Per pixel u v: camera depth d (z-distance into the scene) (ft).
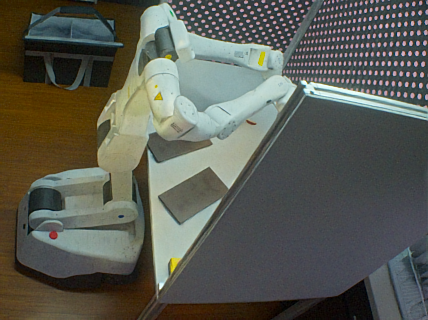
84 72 9.663
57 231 6.512
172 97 4.107
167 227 5.531
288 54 7.543
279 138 2.617
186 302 5.017
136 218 7.296
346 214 3.581
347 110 2.467
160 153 6.090
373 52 5.419
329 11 6.469
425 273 5.395
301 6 6.817
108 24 9.093
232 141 6.705
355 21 5.817
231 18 6.915
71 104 9.602
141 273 7.869
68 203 6.873
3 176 8.075
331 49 6.384
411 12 4.706
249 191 3.078
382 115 2.537
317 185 3.123
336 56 6.249
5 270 7.055
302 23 7.073
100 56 9.365
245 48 5.468
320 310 6.651
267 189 3.084
